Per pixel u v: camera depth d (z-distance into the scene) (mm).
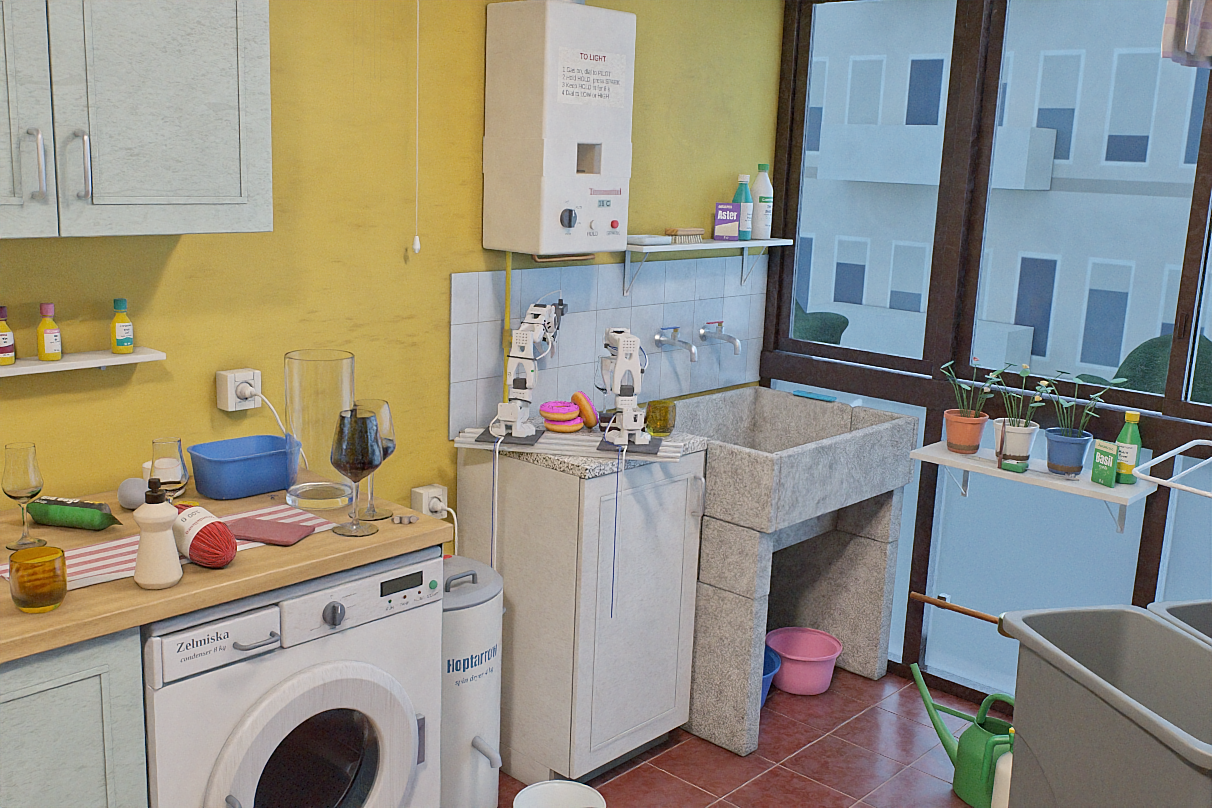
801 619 3939
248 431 2633
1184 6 1790
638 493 2949
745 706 3232
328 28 2609
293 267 2646
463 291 3013
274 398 2667
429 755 2382
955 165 3489
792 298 3961
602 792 3056
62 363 2208
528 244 2919
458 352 3036
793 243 3925
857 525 3745
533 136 2861
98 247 2317
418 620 2299
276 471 2436
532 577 2960
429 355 2977
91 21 1924
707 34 3559
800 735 3401
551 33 2797
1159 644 1996
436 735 2387
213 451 2472
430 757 2385
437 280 2955
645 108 3412
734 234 3664
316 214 2667
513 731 3086
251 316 2590
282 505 2352
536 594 2958
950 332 3567
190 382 2510
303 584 2089
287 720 2071
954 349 3599
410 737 2289
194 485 2475
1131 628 2048
